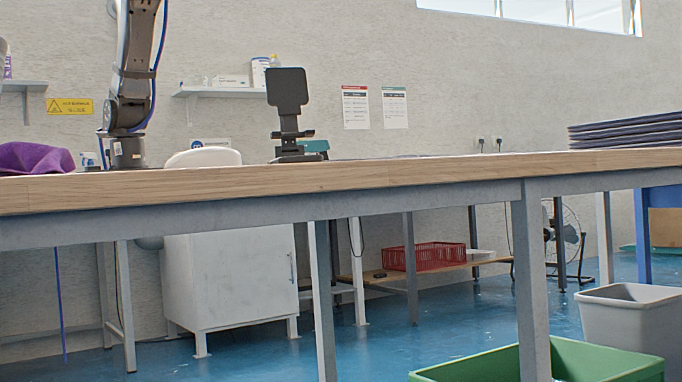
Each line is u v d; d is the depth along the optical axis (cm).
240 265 313.1
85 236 71.9
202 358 302.5
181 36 367.3
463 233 477.8
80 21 337.8
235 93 368.2
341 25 425.3
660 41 622.8
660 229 524.3
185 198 73.1
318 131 414.0
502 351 196.8
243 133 386.4
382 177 87.8
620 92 585.1
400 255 433.6
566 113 543.5
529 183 108.8
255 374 270.1
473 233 472.5
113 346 339.0
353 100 428.5
